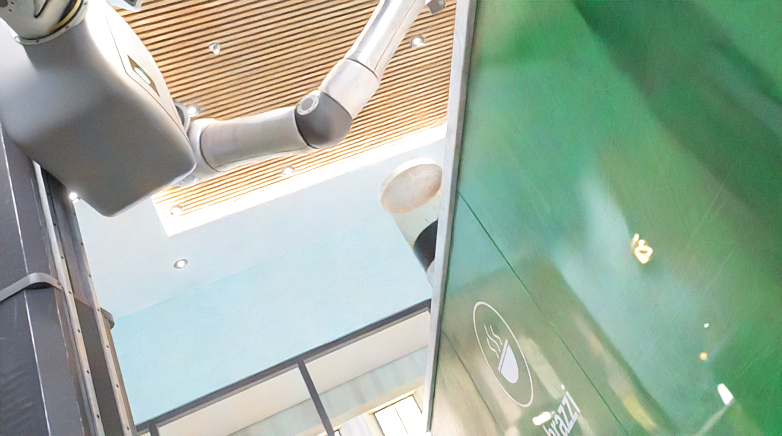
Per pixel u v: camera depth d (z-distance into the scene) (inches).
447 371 49.96
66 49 37.68
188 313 201.41
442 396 53.92
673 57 18.17
